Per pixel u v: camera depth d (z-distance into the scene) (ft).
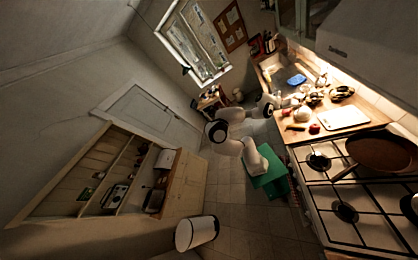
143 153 4.893
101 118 4.344
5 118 2.656
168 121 7.355
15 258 2.287
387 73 0.494
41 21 2.603
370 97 2.029
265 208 4.346
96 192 3.252
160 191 4.334
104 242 3.437
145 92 6.458
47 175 2.937
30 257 2.422
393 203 1.426
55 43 3.287
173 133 7.402
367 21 0.557
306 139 2.436
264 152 3.185
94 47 4.743
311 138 2.385
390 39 0.462
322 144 2.302
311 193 1.905
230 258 4.090
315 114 2.612
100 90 4.577
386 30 0.481
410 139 1.534
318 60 3.228
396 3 0.472
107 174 3.588
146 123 5.965
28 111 2.966
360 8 0.603
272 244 3.645
